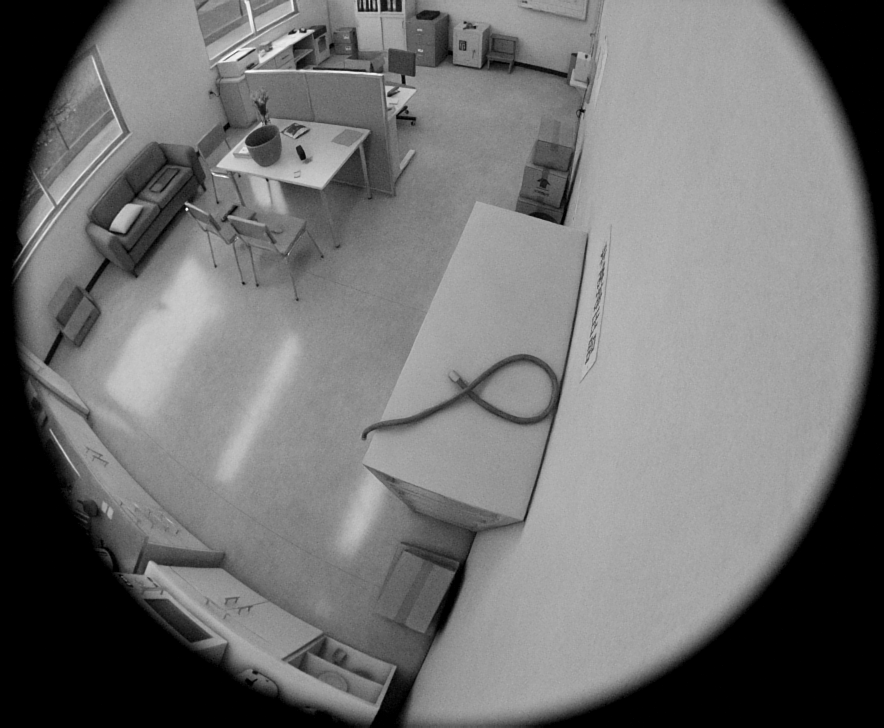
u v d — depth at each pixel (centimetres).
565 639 26.8
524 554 63.1
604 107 156.8
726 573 12.5
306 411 239.6
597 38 328.2
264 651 91.2
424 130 421.1
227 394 242.7
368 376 255.6
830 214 12.6
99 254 298.4
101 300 285.8
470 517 129.0
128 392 234.3
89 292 291.3
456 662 69.2
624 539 27.7
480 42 486.6
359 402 244.8
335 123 308.6
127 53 246.5
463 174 374.6
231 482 206.4
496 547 100.8
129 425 218.3
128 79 263.9
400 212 343.7
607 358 59.2
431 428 89.5
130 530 109.9
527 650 34.0
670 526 21.3
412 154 388.0
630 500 30.5
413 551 166.7
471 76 509.0
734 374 20.8
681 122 43.6
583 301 101.8
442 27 500.0
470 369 98.4
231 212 285.5
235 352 262.3
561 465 65.2
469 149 399.4
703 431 22.6
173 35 295.4
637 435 35.6
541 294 111.6
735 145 26.3
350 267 308.3
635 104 80.8
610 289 71.4
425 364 99.2
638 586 20.9
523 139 413.2
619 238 74.0
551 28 468.8
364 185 357.2
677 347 32.6
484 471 83.3
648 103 66.2
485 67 530.2
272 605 151.1
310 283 299.2
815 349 12.6
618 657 16.8
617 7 154.0
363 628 158.9
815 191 14.1
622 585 23.3
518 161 388.7
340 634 155.0
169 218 325.9
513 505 78.4
